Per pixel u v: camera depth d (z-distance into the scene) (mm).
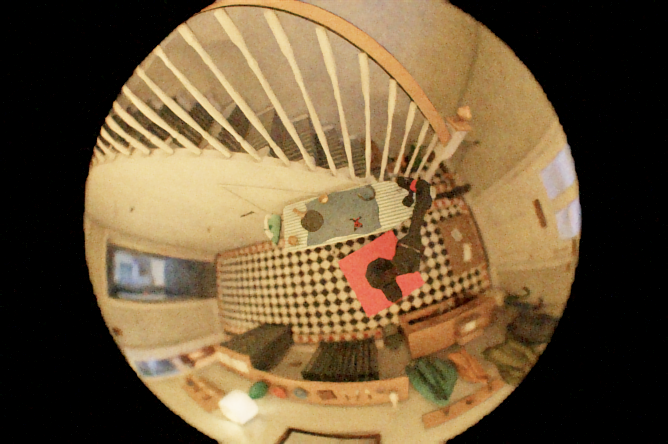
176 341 804
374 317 1335
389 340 1134
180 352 735
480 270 1135
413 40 421
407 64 650
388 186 863
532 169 378
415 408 268
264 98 845
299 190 900
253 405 314
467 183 1287
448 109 1041
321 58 626
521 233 622
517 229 673
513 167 593
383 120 1265
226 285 1921
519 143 431
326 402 469
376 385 472
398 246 434
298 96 910
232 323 1674
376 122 1289
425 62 591
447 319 813
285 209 998
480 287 1070
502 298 660
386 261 793
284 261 1807
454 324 744
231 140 662
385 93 954
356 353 1020
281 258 1831
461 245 1303
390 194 843
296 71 271
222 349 795
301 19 304
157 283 2836
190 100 556
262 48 451
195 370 494
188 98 529
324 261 1682
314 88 867
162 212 643
